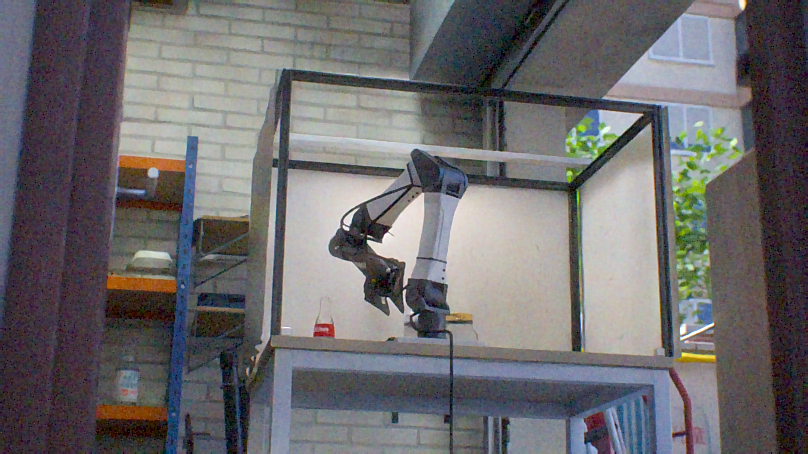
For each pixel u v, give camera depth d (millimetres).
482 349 2554
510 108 4496
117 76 1344
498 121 4532
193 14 4613
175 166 3949
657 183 2750
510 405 3106
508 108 4494
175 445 3699
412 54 4525
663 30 4456
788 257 1352
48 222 1193
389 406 3041
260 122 4543
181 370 3766
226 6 4647
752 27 1500
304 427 4259
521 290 3266
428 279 2659
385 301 2973
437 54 4302
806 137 1401
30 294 1169
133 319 4241
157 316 4243
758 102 1470
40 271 1177
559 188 3338
